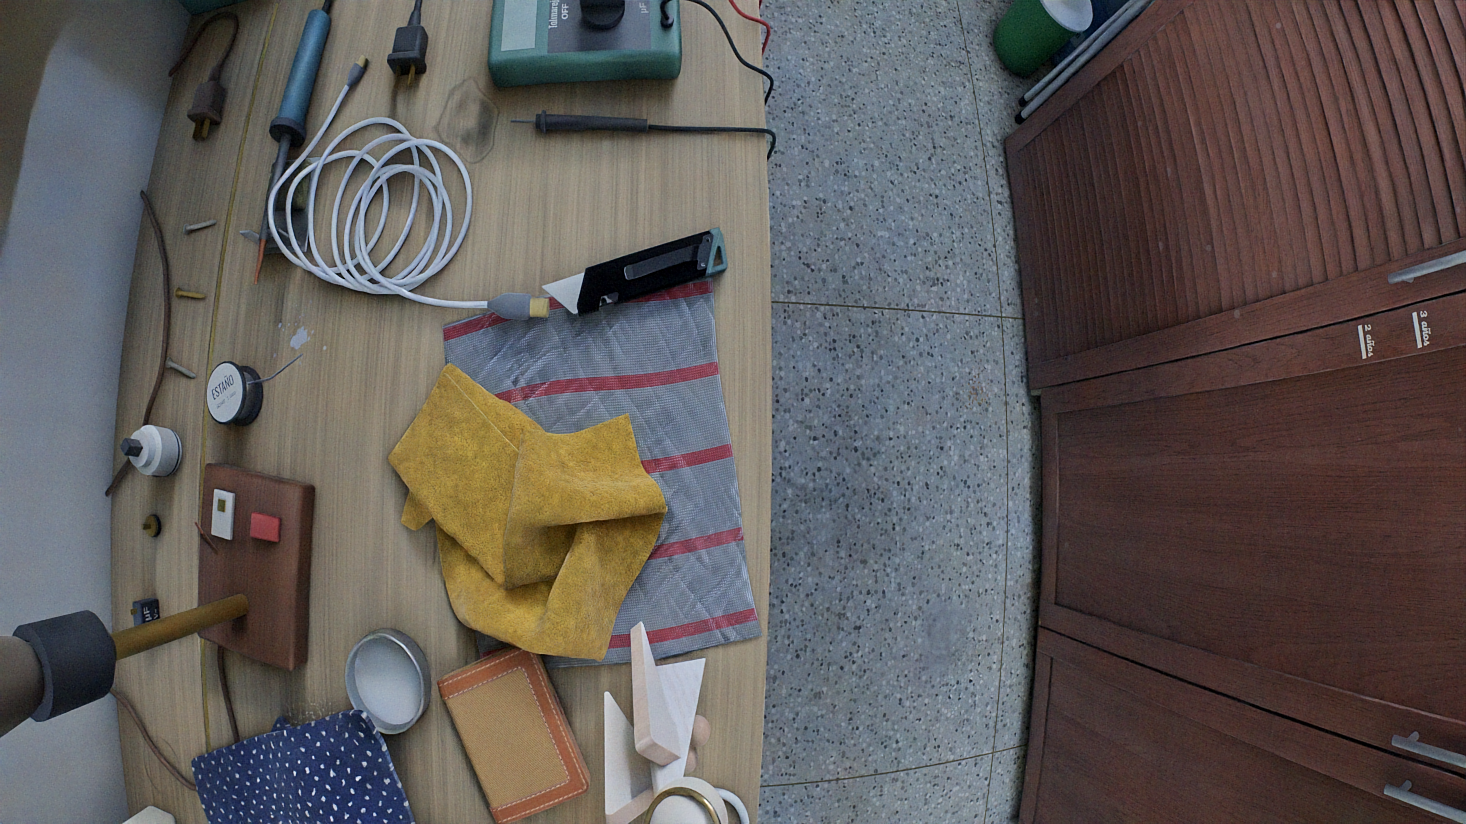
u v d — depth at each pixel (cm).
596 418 37.4
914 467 124.5
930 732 116.7
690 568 36.3
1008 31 130.6
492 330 38.0
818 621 120.2
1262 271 58.5
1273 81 52.3
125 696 34.0
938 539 122.5
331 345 37.9
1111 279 95.9
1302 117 48.1
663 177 39.6
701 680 32.3
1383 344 37.4
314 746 32.6
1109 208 95.3
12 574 25.2
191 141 39.9
